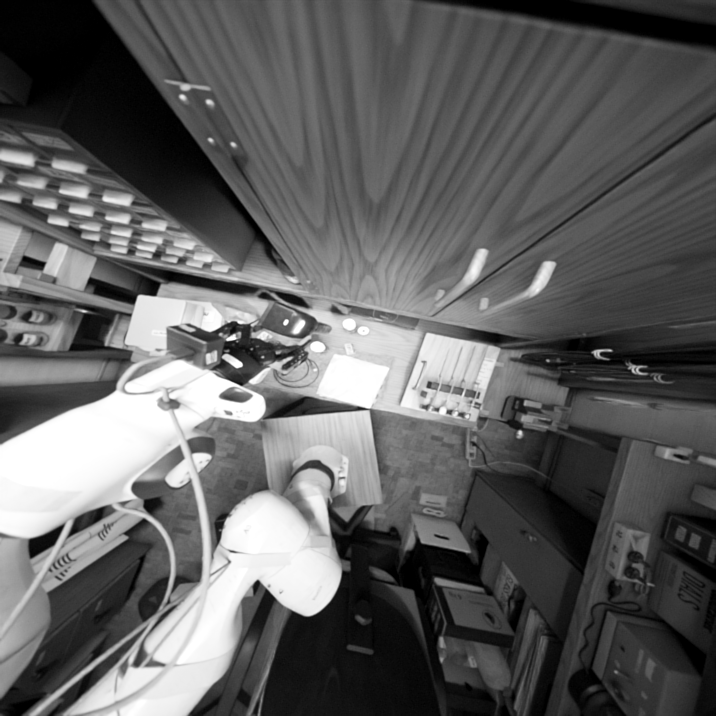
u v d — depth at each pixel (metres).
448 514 1.265
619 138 0.103
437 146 0.122
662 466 0.589
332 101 0.110
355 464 0.710
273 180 0.169
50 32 0.189
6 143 0.221
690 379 0.320
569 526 0.869
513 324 0.401
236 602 0.288
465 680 0.787
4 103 0.184
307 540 0.362
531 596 0.751
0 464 0.136
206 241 0.356
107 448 0.162
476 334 0.640
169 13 0.090
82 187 0.272
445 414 0.607
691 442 0.769
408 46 0.087
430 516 1.265
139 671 0.234
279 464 0.710
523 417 0.595
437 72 0.092
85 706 0.224
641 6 0.069
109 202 0.283
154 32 0.098
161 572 1.248
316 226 0.218
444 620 0.744
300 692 0.448
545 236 0.175
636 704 0.471
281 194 0.183
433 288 0.311
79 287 0.498
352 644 0.529
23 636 0.182
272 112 0.121
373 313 0.578
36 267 0.690
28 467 0.138
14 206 0.357
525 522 0.861
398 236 0.208
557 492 1.142
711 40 0.074
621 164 0.113
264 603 0.673
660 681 0.453
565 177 0.125
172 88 0.118
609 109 0.094
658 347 0.298
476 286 0.280
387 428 1.293
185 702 0.235
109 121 0.209
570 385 0.609
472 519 1.206
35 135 0.196
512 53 0.083
